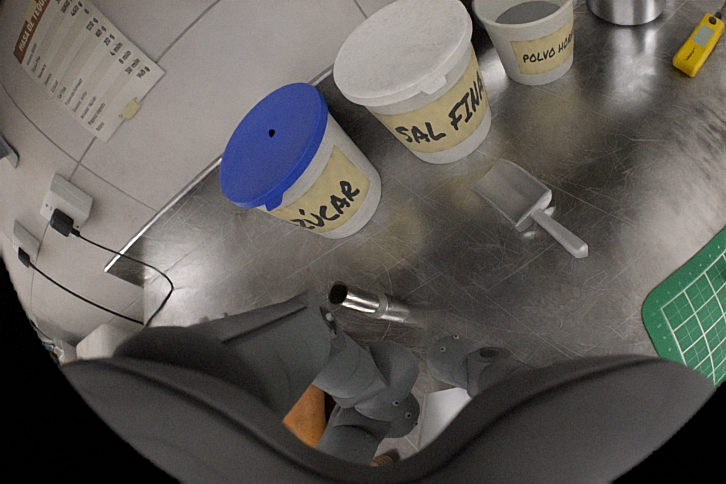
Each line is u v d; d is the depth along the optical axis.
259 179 0.278
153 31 0.299
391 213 0.364
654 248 0.214
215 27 0.330
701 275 0.175
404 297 0.299
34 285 0.378
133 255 0.449
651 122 0.274
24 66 0.216
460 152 0.351
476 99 0.316
